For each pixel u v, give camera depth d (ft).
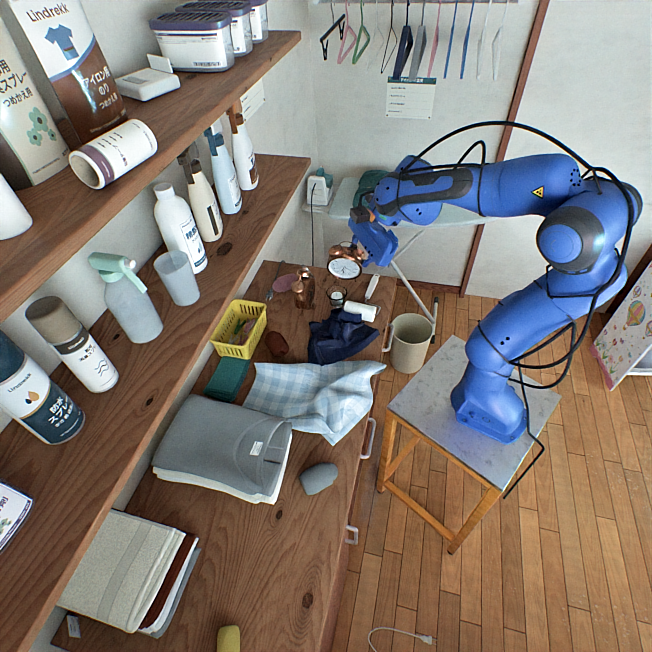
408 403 4.015
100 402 2.182
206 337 2.492
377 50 5.566
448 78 5.601
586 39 4.939
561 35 4.969
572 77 5.249
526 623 4.677
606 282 2.302
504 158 6.195
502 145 5.942
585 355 7.184
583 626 4.637
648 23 4.699
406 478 5.859
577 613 4.719
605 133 5.619
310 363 4.021
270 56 2.777
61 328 1.862
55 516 1.791
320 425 3.437
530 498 5.600
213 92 2.341
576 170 2.278
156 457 3.163
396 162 6.662
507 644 4.558
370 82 5.880
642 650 4.475
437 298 8.184
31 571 1.649
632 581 4.906
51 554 1.688
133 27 2.535
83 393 2.226
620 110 5.382
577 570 5.006
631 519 5.367
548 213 2.436
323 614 2.684
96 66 1.848
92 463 1.950
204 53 2.491
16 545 1.717
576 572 4.993
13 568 1.659
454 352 4.415
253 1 2.781
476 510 3.964
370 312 4.309
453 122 5.999
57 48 1.681
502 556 5.143
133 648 2.607
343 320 4.333
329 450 3.452
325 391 3.684
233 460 3.171
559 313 2.573
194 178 2.797
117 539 2.559
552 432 6.237
